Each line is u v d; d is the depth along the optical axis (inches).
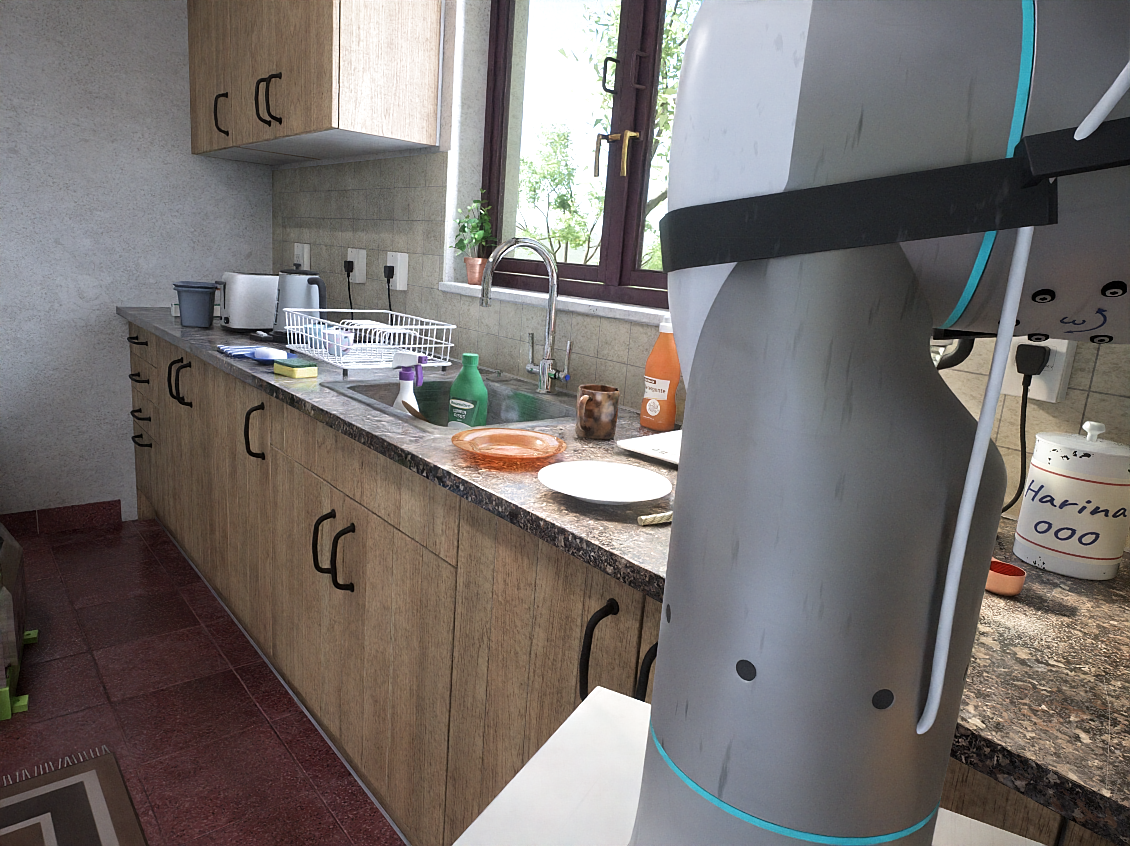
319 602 65.19
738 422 10.41
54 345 112.45
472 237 86.67
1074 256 8.93
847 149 9.07
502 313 79.36
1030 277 9.28
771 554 10.29
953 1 9.02
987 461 10.18
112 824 60.89
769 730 10.68
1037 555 35.46
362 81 79.30
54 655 84.23
